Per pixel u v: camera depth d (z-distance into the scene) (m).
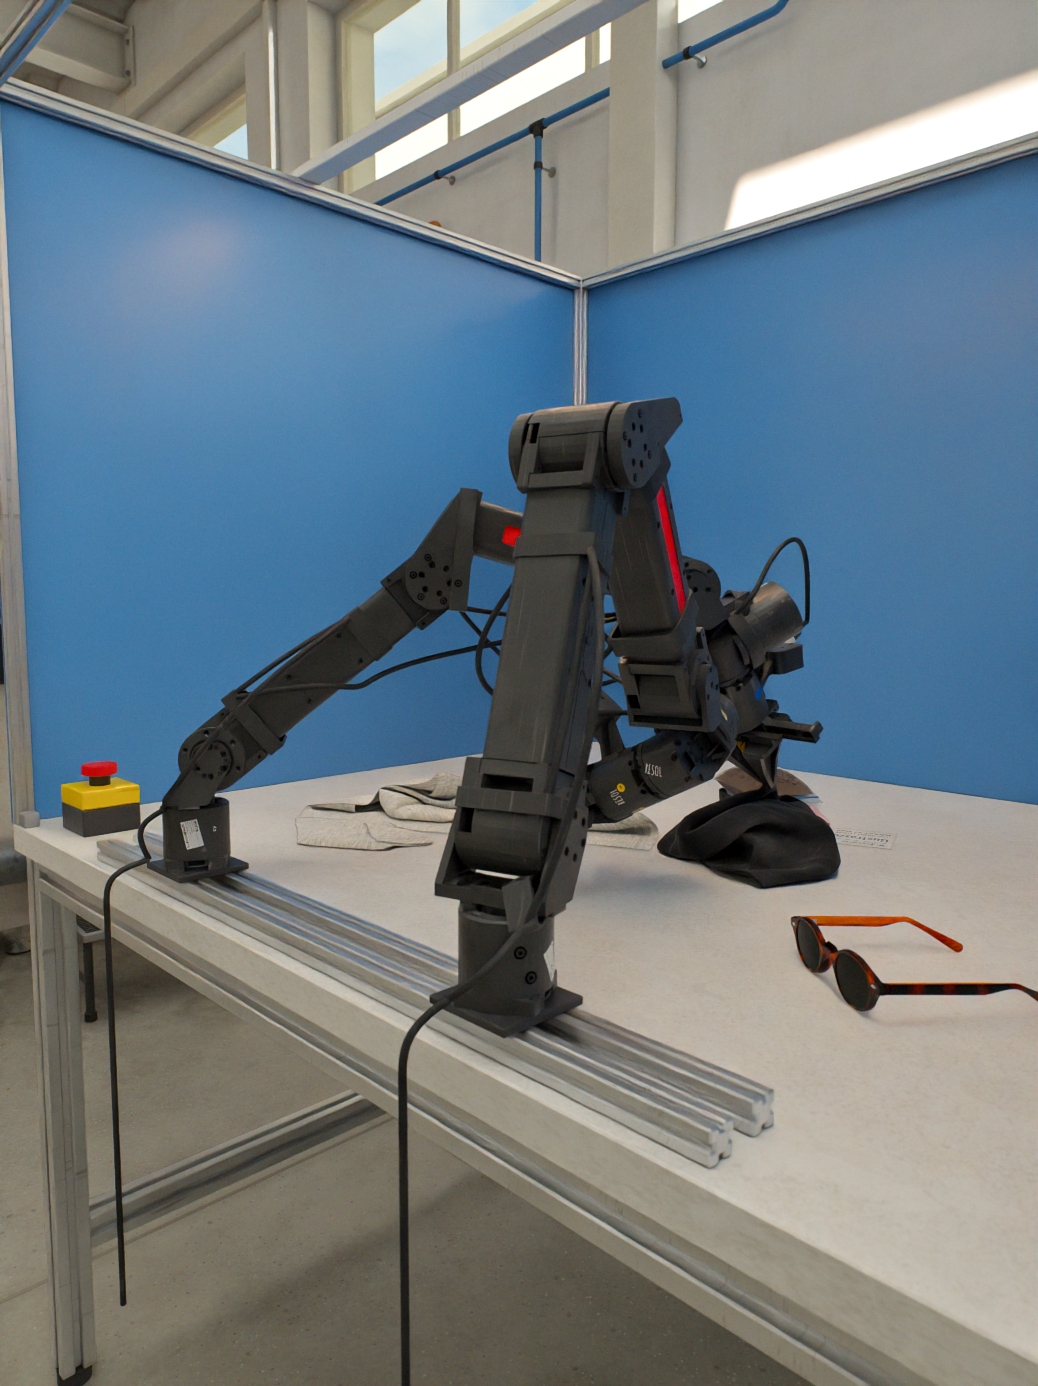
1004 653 1.317
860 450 1.444
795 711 1.551
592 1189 0.523
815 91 2.154
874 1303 0.396
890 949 0.763
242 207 1.333
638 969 0.721
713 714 0.827
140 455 1.259
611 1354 1.294
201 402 1.312
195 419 1.308
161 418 1.275
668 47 2.372
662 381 1.694
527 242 2.813
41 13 0.952
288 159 3.670
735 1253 0.445
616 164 2.451
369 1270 1.455
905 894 0.905
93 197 1.195
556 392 1.790
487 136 2.900
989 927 0.814
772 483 1.553
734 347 1.586
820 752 1.525
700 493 1.653
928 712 1.397
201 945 0.827
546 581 0.623
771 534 1.561
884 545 1.427
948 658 1.371
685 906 0.869
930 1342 0.380
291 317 1.397
